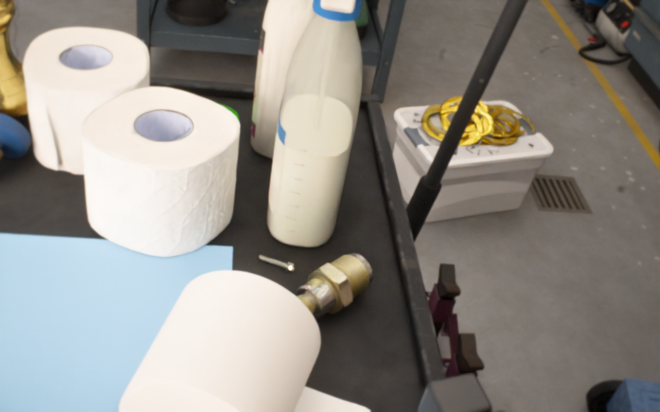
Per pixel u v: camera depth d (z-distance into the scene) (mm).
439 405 198
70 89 593
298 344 443
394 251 636
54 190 626
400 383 526
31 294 532
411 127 2157
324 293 543
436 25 3308
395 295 594
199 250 597
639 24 3102
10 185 622
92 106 604
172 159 539
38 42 643
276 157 576
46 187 628
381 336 558
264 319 431
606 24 3474
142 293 552
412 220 1372
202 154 549
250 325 423
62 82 599
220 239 613
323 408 498
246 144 723
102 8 2947
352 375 525
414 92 2795
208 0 2442
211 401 384
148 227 564
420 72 2929
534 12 3634
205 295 442
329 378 520
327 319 563
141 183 537
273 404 407
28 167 644
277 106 666
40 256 563
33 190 622
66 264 561
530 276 2083
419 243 2120
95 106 605
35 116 617
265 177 687
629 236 2306
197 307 433
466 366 1441
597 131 2797
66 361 492
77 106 602
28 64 612
